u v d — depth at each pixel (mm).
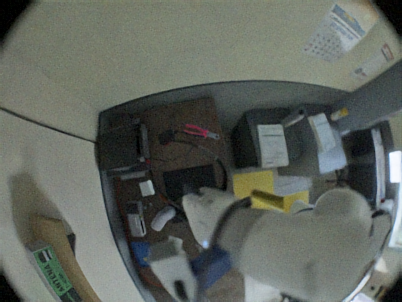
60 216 233
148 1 143
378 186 715
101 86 382
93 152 483
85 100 412
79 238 278
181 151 616
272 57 395
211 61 416
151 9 170
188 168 602
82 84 321
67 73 234
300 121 941
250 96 726
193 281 77
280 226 86
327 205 104
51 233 112
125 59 310
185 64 412
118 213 576
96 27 152
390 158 596
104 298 213
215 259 98
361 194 755
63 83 259
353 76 374
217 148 617
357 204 74
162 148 618
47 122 226
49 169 231
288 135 914
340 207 87
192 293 75
